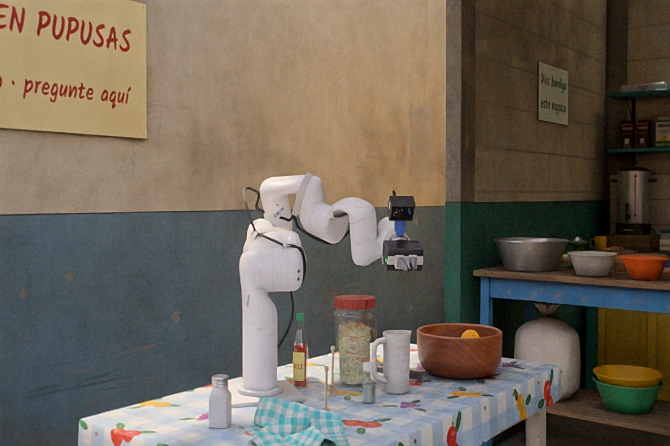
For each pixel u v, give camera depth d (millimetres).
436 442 1840
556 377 2433
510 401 2165
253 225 2166
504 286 4012
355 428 1793
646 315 5214
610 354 5378
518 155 4652
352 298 2202
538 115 4861
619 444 4499
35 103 3832
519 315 4696
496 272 3996
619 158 5830
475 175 4216
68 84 3977
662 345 5160
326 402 1839
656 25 5647
